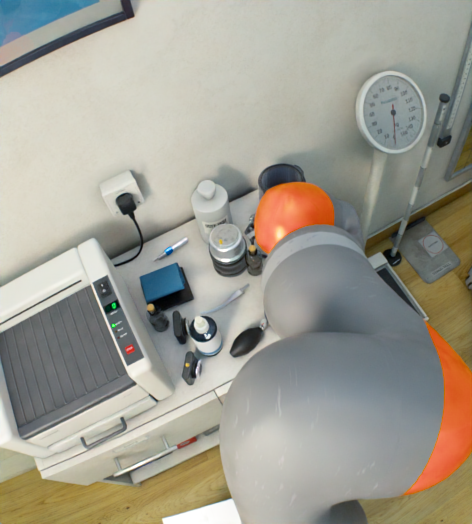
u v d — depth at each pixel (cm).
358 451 27.2
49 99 72.4
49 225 95.6
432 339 35.6
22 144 76.5
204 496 145.4
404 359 30.8
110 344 83.5
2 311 84.9
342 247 47.1
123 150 90.3
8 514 143.9
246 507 31.7
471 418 29.1
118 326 80.5
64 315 88.7
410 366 30.3
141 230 112.9
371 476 27.6
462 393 30.1
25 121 73.2
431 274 181.5
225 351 97.4
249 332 94.6
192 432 107.5
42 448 81.7
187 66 81.6
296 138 113.9
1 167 77.6
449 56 115.3
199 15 73.7
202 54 81.0
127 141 89.0
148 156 95.0
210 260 110.1
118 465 93.9
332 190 142.4
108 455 91.2
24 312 87.7
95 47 69.2
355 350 31.0
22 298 86.1
